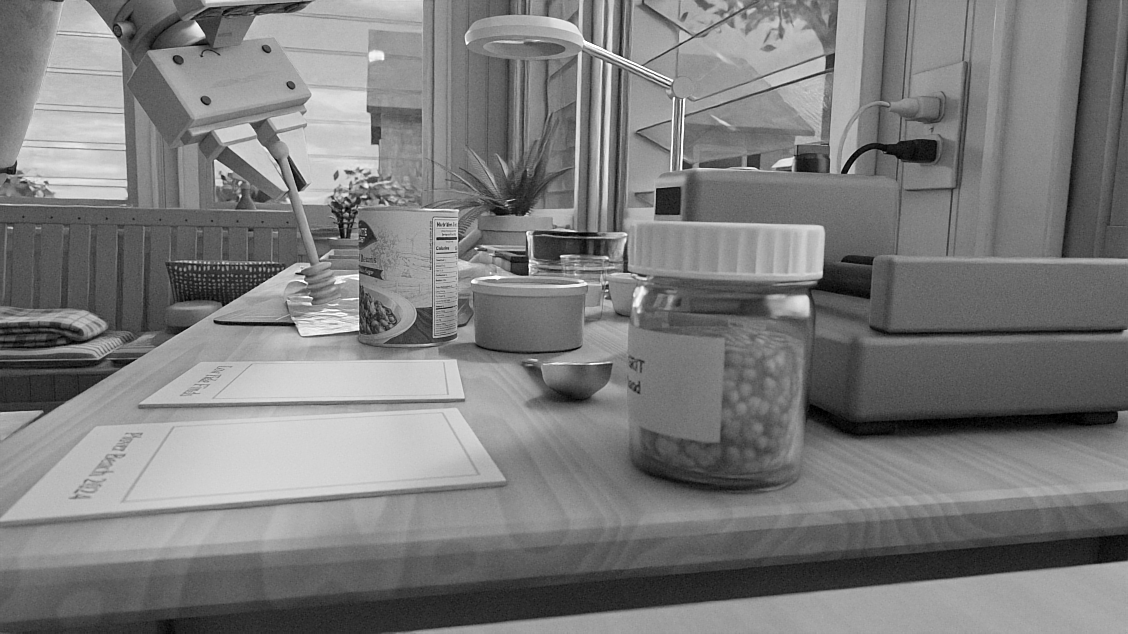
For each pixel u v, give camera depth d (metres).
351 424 0.354
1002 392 0.367
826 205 0.557
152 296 2.771
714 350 0.273
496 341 0.562
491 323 0.563
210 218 2.836
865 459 0.328
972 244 0.694
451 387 0.434
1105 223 0.577
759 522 0.266
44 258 2.702
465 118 3.171
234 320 0.666
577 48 0.881
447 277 0.583
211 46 0.488
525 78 2.838
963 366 0.360
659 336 0.283
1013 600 0.207
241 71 0.504
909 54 0.775
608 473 0.302
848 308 0.449
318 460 0.302
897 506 0.279
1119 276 0.375
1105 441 0.365
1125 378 0.383
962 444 0.354
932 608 0.202
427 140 3.153
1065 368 0.374
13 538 0.230
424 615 0.297
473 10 3.127
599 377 0.408
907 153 0.725
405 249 0.562
